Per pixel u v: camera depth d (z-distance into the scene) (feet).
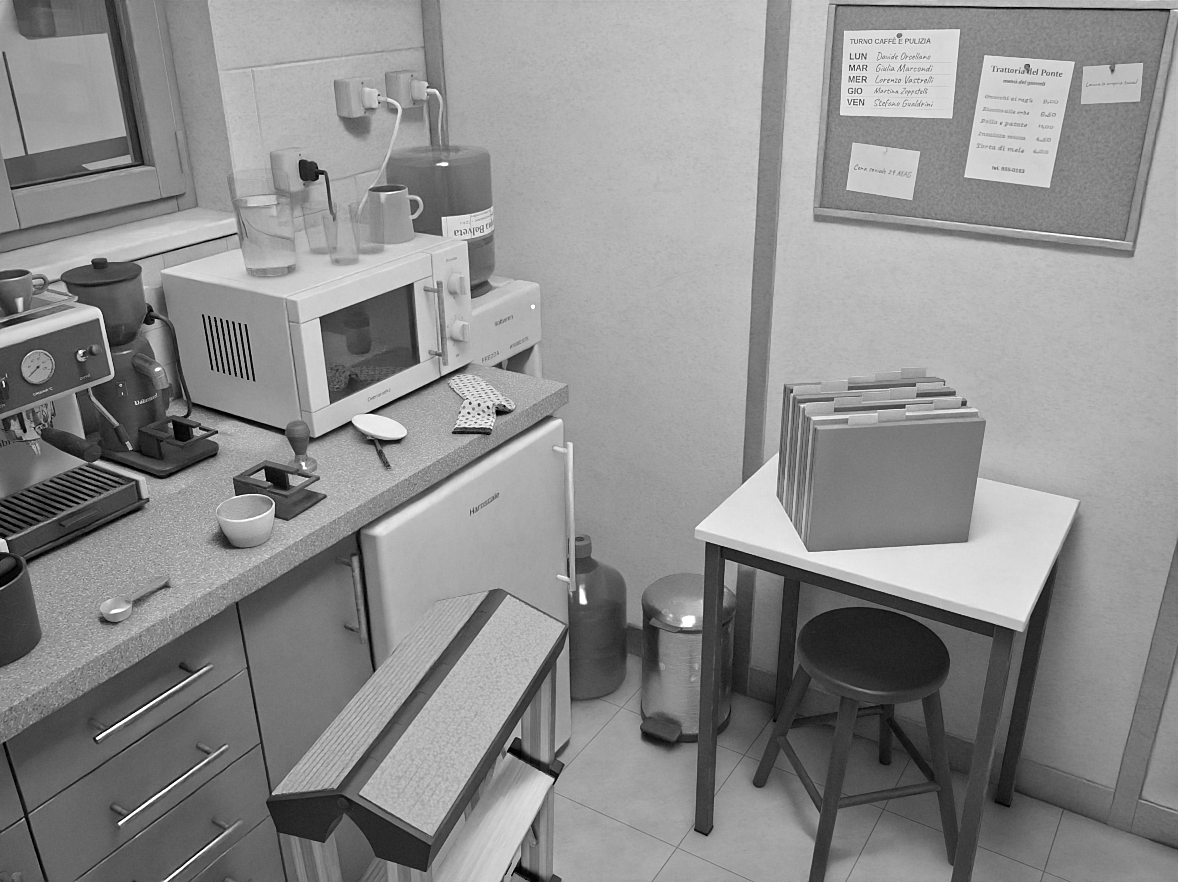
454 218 7.572
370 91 7.470
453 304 7.035
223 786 5.343
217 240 6.921
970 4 6.045
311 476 5.565
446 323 7.015
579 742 8.306
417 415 6.625
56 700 4.265
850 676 6.634
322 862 4.303
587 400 8.626
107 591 4.832
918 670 6.683
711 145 7.254
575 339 8.468
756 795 7.763
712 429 8.081
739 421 7.928
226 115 6.816
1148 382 6.313
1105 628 6.997
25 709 4.156
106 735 4.494
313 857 4.309
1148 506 6.571
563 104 7.755
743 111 7.046
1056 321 6.467
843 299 7.146
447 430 6.412
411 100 7.964
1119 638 6.971
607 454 8.717
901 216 6.698
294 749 5.736
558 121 7.829
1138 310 6.202
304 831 4.230
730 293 7.583
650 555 8.861
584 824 7.526
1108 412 6.497
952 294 6.745
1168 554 6.610
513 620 5.192
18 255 6.144
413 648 5.053
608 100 7.548
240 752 5.394
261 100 7.014
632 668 9.152
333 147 7.632
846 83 6.588
